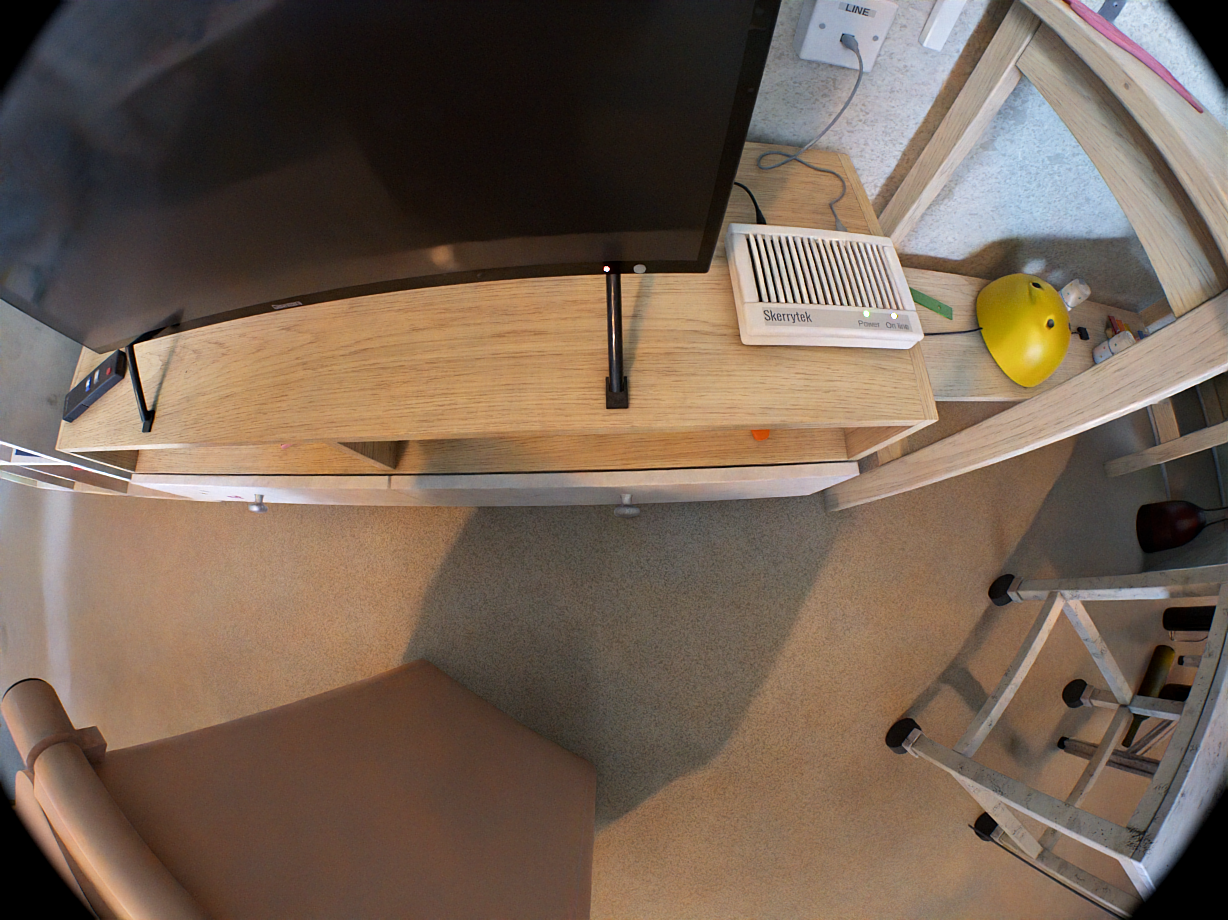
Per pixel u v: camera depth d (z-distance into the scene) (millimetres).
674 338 382
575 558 767
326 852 216
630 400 367
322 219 236
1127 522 738
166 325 310
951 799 598
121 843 87
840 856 585
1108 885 216
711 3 129
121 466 493
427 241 273
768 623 729
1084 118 183
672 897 577
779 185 436
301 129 168
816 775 643
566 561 766
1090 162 362
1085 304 624
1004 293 541
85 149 117
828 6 269
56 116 88
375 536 779
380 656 716
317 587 750
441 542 776
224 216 209
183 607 726
